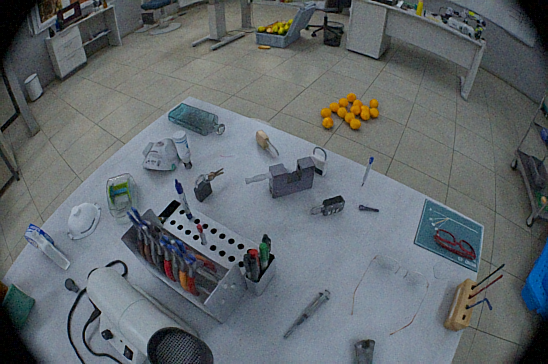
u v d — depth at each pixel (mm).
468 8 2831
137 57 3033
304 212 615
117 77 2682
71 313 413
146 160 668
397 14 2432
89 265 500
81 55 2903
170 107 2189
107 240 547
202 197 622
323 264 533
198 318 453
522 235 1362
